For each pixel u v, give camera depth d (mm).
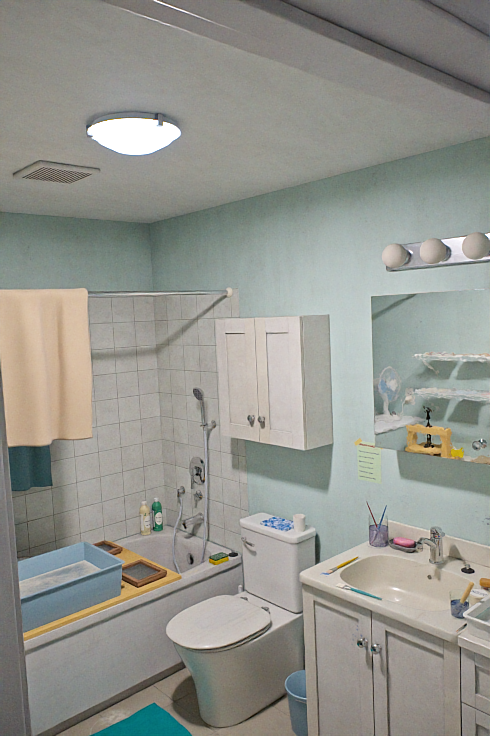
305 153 2289
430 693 1958
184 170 2468
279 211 2956
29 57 1360
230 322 2996
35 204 3027
